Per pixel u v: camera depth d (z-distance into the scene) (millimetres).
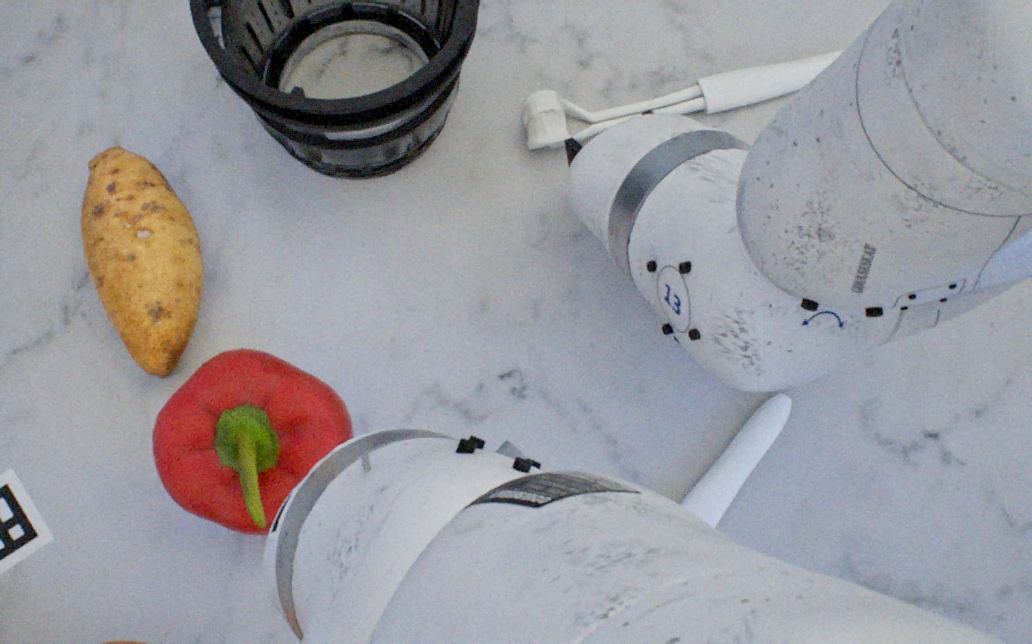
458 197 743
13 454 696
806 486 689
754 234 505
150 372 688
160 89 766
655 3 783
